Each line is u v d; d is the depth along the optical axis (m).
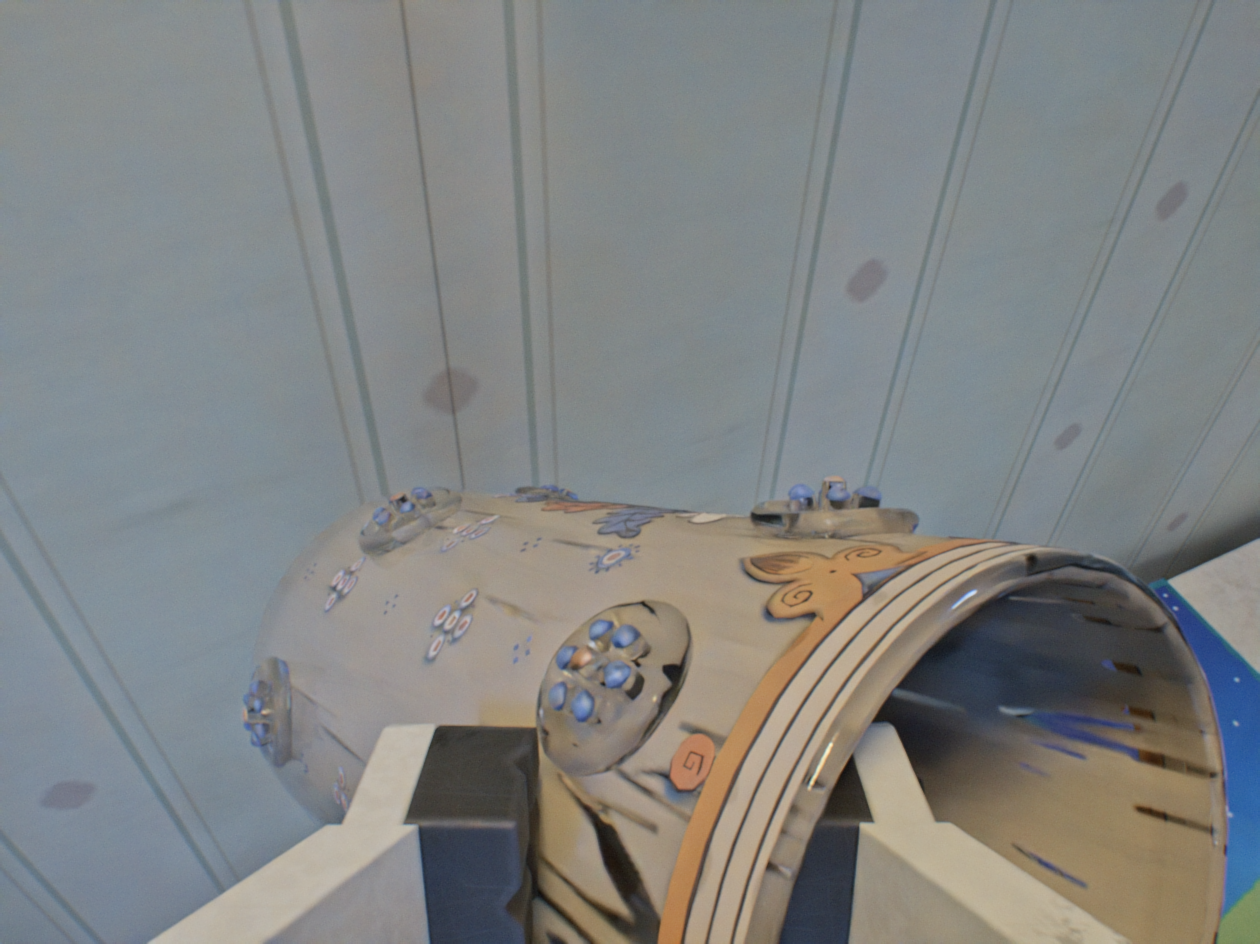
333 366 0.235
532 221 0.233
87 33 0.168
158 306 0.206
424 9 0.191
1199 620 0.524
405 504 0.169
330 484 0.258
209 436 0.232
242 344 0.220
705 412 0.305
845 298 0.300
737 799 0.080
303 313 0.222
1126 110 0.301
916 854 0.077
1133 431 0.445
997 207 0.304
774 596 0.097
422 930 0.084
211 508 0.246
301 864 0.076
